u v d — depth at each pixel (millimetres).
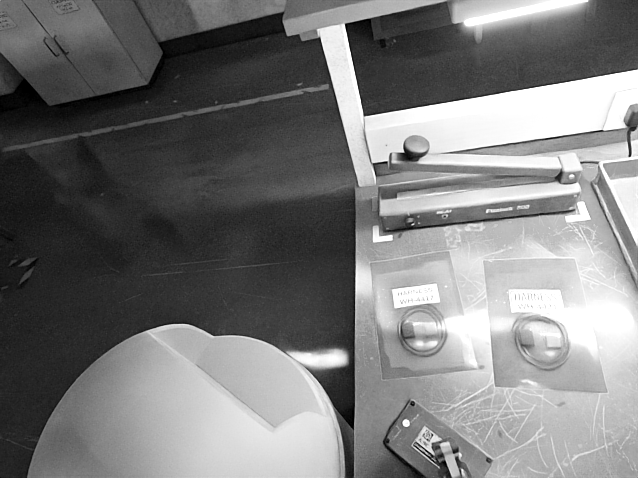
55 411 584
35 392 1852
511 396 656
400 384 709
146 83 3128
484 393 669
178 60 3376
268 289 1866
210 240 2127
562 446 602
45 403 1806
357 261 875
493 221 849
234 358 794
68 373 1868
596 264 745
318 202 2095
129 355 592
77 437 513
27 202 2736
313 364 1612
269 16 3127
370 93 2502
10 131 3386
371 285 834
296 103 2628
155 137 2804
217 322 1831
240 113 2717
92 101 3336
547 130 826
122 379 552
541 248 789
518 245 805
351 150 901
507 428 632
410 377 711
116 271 2165
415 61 2578
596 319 691
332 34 697
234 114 2728
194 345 793
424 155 744
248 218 2150
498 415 645
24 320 2125
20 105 3565
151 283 2058
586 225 793
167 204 2373
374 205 950
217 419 522
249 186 2289
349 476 760
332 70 751
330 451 654
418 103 2343
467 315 750
